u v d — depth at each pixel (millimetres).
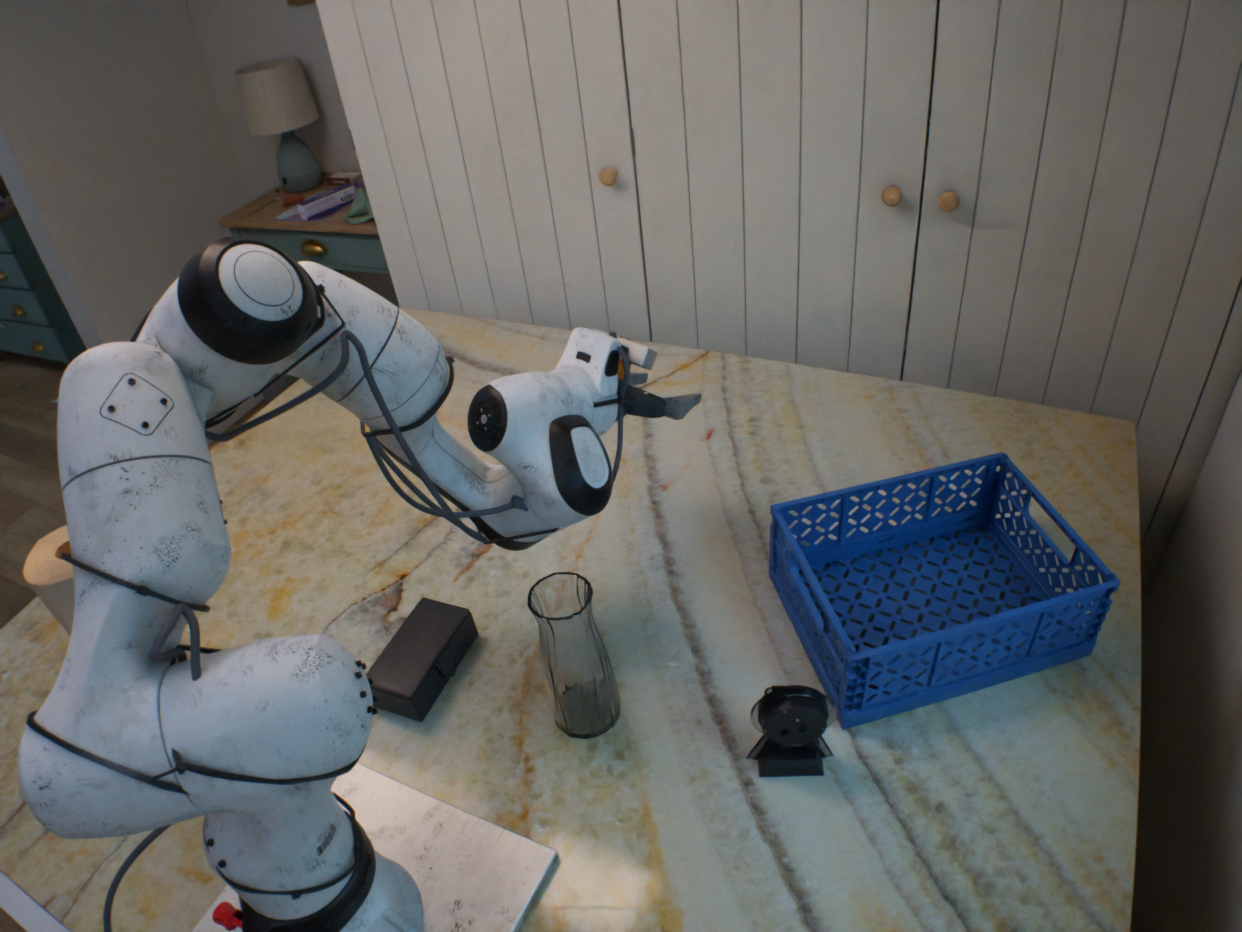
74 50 2031
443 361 785
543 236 1653
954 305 1398
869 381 1421
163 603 528
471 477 913
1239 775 942
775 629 1015
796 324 1553
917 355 1489
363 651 1046
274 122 2217
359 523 1249
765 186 1401
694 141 1400
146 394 548
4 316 3156
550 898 774
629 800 852
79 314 2294
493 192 1632
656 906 759
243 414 2902
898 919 724
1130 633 947
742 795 844
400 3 1437
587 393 924
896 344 1493
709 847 802
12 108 1913
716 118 1357
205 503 559
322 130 2438
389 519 1250
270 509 1297
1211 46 989
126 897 792
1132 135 1109
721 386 1450
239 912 638
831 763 862
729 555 1123
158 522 523
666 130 1406
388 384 738
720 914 747
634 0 1280
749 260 1506
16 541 2452
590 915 758
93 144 2161
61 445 532
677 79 1340
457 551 1180
